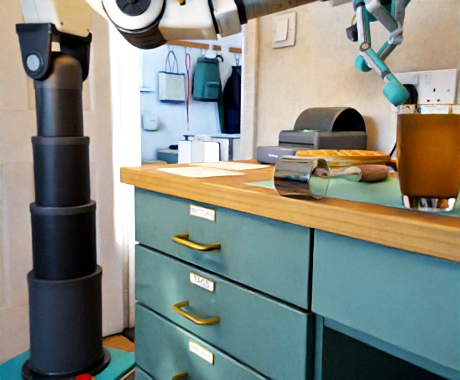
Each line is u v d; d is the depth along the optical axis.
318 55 1.331
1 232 1.971
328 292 0.647
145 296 1.020
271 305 0.732
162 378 0.993
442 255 0.505
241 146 1.580
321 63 1.325
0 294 2.000
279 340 0.726
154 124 4.722
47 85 1.086
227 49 5.271
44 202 1.119
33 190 2.013
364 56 0.653
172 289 0.938
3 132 1.917
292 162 0.645
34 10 1.056
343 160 0.881
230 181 0.816
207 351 0.865
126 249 2.340
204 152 3.208
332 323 0.673
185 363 0.924
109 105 2.152
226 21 0.810
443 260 0.525
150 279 0.999
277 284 0.719
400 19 0.657
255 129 1.533
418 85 1.113
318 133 1.071
